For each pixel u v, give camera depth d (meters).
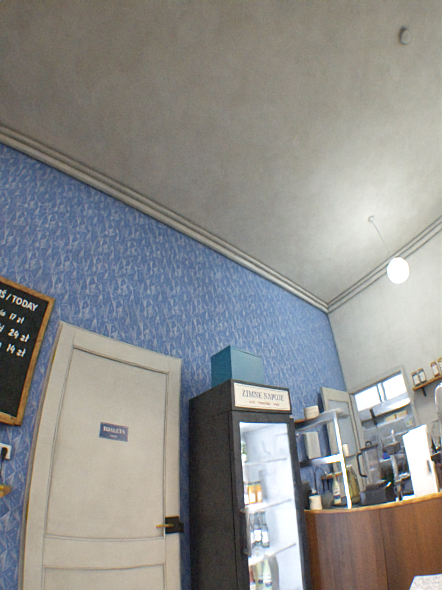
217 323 2.446
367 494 1.185
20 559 0.649
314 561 1.135
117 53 1.405
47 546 0.759
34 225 1.571
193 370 2.008
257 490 1.418
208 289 2.588
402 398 5.856
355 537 1.016
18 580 0.587
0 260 1.281
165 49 1.449
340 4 1.196
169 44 1.425
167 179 2.329
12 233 1.413
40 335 1.295
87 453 1.169
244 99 1.802
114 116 1.781
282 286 3.600
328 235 3.036
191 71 1.600
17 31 1.036
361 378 3.395
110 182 2.215
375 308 3.527
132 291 1.966
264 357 2.664
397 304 3.212
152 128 1.921
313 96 1.774
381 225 2.915
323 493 2.225
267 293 3.300
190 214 2.686
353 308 3.890
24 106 1.495
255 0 1.225
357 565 0.923
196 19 1.310
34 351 1.227
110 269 1.911
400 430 6.027
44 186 1.764
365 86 1.662
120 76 1.543
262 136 2.061
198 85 1.690
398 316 3.151
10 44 1.083
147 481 1.311
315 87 1.714
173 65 1.549
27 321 1.272
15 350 1.148
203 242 2.856
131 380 1.583
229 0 1.223
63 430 1.139
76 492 1.017
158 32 1.346
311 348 3.412
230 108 1.856
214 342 2.304
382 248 3.256
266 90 1.747
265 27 1.373
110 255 1.969
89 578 0.800
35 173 1.742
